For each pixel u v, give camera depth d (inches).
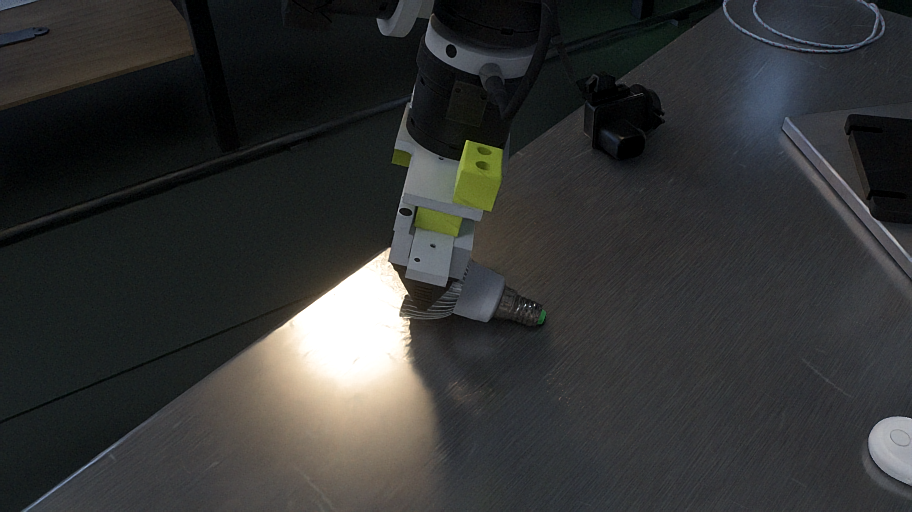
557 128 27.02
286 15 14.79
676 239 22.78
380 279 21.82
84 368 60.60
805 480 16.98
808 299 20.94
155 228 72.67
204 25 72.36
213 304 65.41
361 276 21.92
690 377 19.13
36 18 81.39
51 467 54.10
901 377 18.96
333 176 77.88
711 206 23.84
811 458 17.38
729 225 23.19
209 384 19.25
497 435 18.04
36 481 53.29
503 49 16.03
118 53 75.13
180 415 18.58
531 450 17.73
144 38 77.22
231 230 72.24
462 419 18.38
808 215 23.46
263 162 79.84
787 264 21.94
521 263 22.18
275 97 88.88
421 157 16.75
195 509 16.78
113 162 80.46
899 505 16.46
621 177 24.96
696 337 20.06
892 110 26.62
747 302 20.91
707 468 17.28
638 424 18.17
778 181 24.68
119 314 64.76
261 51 96.81
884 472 17.06
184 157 80.79
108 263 69.31
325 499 16.92
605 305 20.94
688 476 17.15
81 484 17.24
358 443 17.95
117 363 60.92
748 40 31.40
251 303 65.42
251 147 78.99
